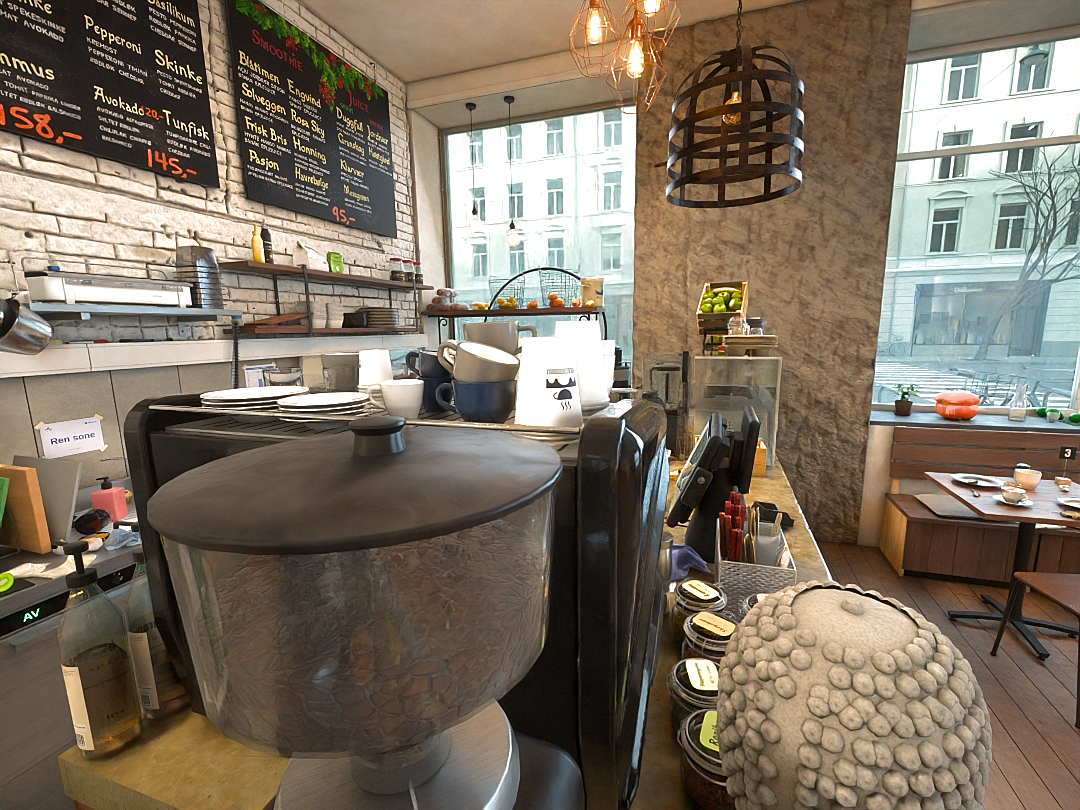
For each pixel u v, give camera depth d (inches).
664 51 138.60
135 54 88.30
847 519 143.09
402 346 166.26
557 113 170.10
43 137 76.88
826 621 18.29
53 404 80.67
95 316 86.02
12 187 75.11
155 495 8.62
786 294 138.31
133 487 27.76
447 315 175.64
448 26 134.86
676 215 144.36
